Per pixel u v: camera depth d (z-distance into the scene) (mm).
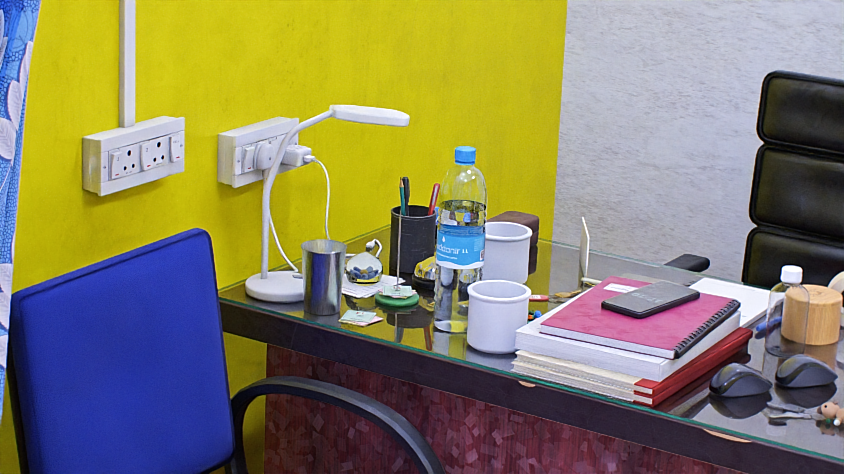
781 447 2807
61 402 2892
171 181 3332
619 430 2939
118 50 3160
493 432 3120
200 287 3126
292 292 3286
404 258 3458
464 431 3150
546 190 4432
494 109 4175
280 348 3315
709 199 4268
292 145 3509
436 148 4012
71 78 3081
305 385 3153
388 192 3895
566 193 4454
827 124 3951
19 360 2837
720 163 4236
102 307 2944
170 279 3065
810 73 4085
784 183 4018
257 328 3269
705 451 2869
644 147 4325
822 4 4040
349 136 3746
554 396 2988
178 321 3081
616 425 2940
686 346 2970
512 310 3078
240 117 3456
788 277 3115
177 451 3089
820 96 3945
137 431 3021
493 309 3074
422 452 3062
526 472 3103
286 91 3553
